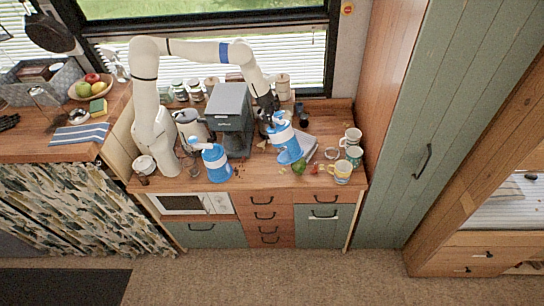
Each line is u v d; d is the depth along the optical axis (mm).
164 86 1567
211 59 902
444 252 1508
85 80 1386
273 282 1901
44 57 1505
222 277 1948
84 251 2151
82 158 1182
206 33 1365
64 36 1209
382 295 1800
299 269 1944
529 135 867
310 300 1812
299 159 1274
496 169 1014
